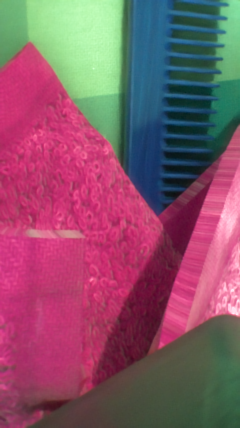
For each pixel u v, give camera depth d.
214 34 0.194
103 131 0.188
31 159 0.171
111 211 0.177
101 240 0.176
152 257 0.179
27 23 0.177
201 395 0.094
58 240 0.132
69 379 0.138
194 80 0.191
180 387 0.099
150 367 0.115
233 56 0.196
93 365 0.171
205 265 0.157
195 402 0.094
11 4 0.175
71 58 0.182
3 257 0.131
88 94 0.185
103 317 0.175
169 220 0.188
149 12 0.182
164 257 0.182
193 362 0.104
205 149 0.194
